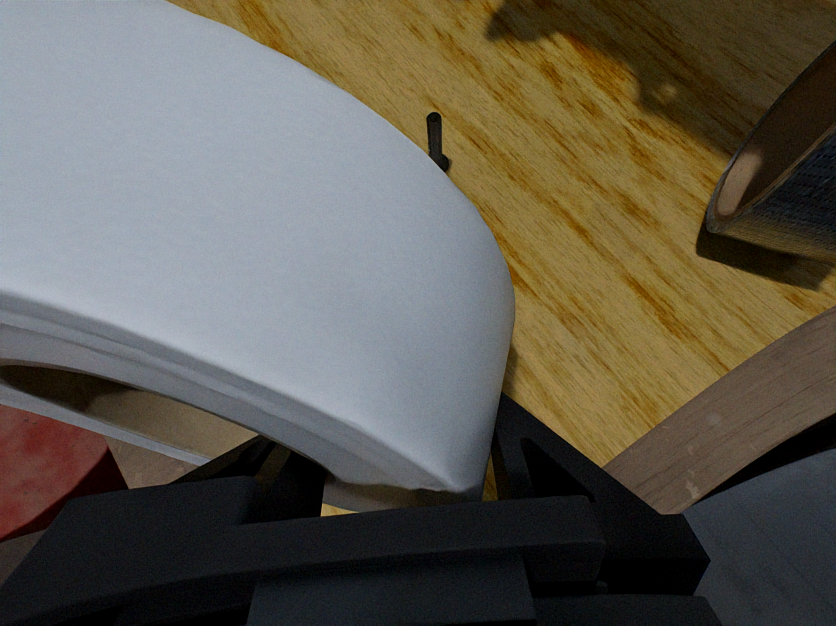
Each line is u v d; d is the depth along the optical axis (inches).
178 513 3.07
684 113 10.97
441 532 2.77
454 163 11.16
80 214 2.30
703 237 10.13
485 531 2.75
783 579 12.63
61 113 2.54
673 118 10.97
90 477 23.23
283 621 2.60
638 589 3.79
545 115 11.30
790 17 11.31
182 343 2.22
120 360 2.84
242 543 2.86
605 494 3.89
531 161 10.99
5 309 2.40
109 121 2.57
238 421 3.51
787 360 9.44
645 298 9.87
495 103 11.51
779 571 12.67
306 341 2.49
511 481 4.07
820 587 12.59
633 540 3.59
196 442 6.17
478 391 3.62
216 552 2.84
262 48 3.06
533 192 10.77
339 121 3.07
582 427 9.26
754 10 11.46
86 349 2.81
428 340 3.09
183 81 2.79
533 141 11.13
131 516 3.10
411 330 2.98
